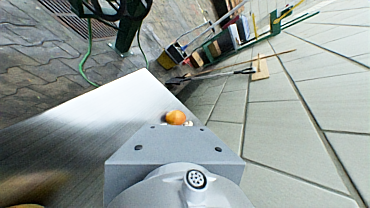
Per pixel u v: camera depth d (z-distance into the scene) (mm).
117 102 182
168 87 1340
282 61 696
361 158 198
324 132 261
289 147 271
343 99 303
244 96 571
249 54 1288
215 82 1029
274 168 251
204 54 2304
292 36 1041
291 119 331
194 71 1892
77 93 686
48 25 619
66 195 128
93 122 154
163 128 117
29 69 554
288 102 392
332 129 258
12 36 525
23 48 546
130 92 201
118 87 185
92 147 151
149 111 229
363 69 353
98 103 161
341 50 491
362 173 184
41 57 588
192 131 116
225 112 535
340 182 188
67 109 136
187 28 1855
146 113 223
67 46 672
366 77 324
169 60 1136
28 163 110
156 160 58
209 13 2823
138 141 79
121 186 57
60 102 626
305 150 250
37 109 561
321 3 1738
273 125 344
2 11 511
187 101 969
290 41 946
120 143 179
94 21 795
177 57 1062
